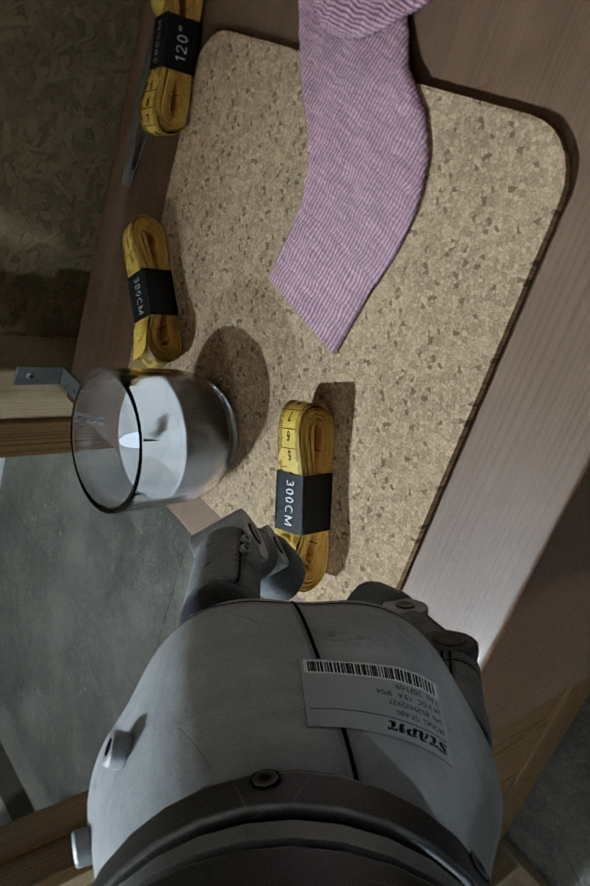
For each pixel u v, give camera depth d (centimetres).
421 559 36.0
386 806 9.3
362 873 8.0
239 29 43.5
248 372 44.0
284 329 41.5
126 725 13.1
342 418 38.7
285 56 40.2
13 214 60.4
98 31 57.6
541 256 30.6
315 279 39.0
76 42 57.0
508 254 31.2
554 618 37.6
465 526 34.1
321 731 10.9
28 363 61.2
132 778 11.6
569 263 29.8
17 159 58.5
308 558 39.5
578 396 29.8
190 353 48.1
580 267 29.4
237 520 18.7
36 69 56.2
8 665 300.8
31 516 276.5
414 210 34.3
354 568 38.6
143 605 222.2
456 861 9.1
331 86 37.4
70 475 251.7
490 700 37.6
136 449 46.0
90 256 66.4
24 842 98.9
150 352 46.9
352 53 36.4
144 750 11.8
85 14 56.4
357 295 36.9
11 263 62.2
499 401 32.4
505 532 32.6
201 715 11.4
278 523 39.5
